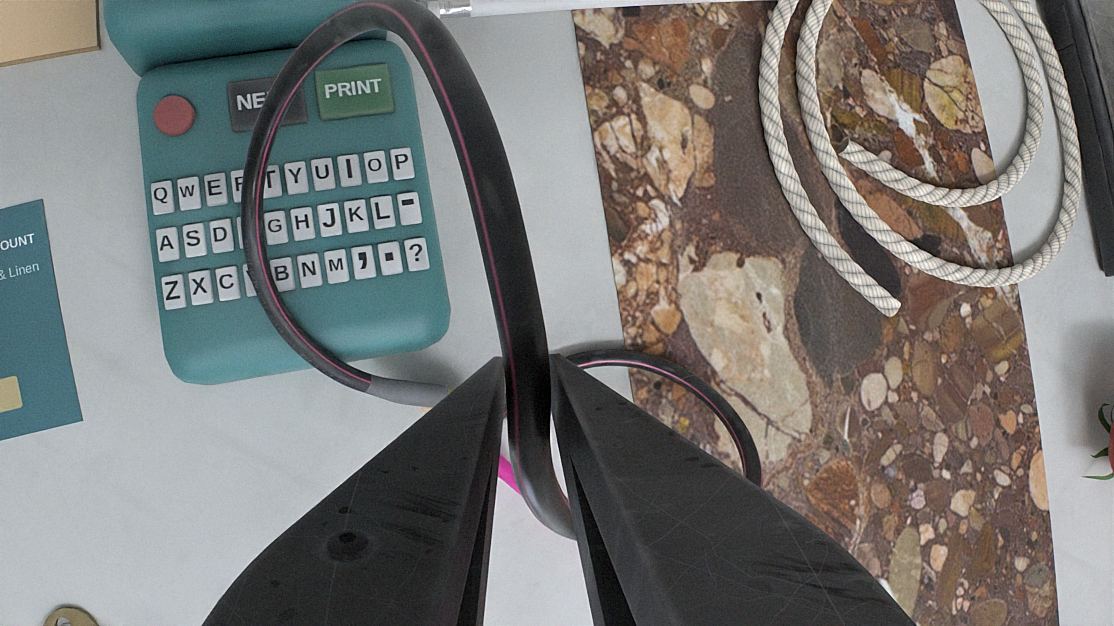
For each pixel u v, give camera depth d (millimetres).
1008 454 332
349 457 273
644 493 78
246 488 264
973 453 328
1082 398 347
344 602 61
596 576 95
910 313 327
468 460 86
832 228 323
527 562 283
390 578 65
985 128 348
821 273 320
